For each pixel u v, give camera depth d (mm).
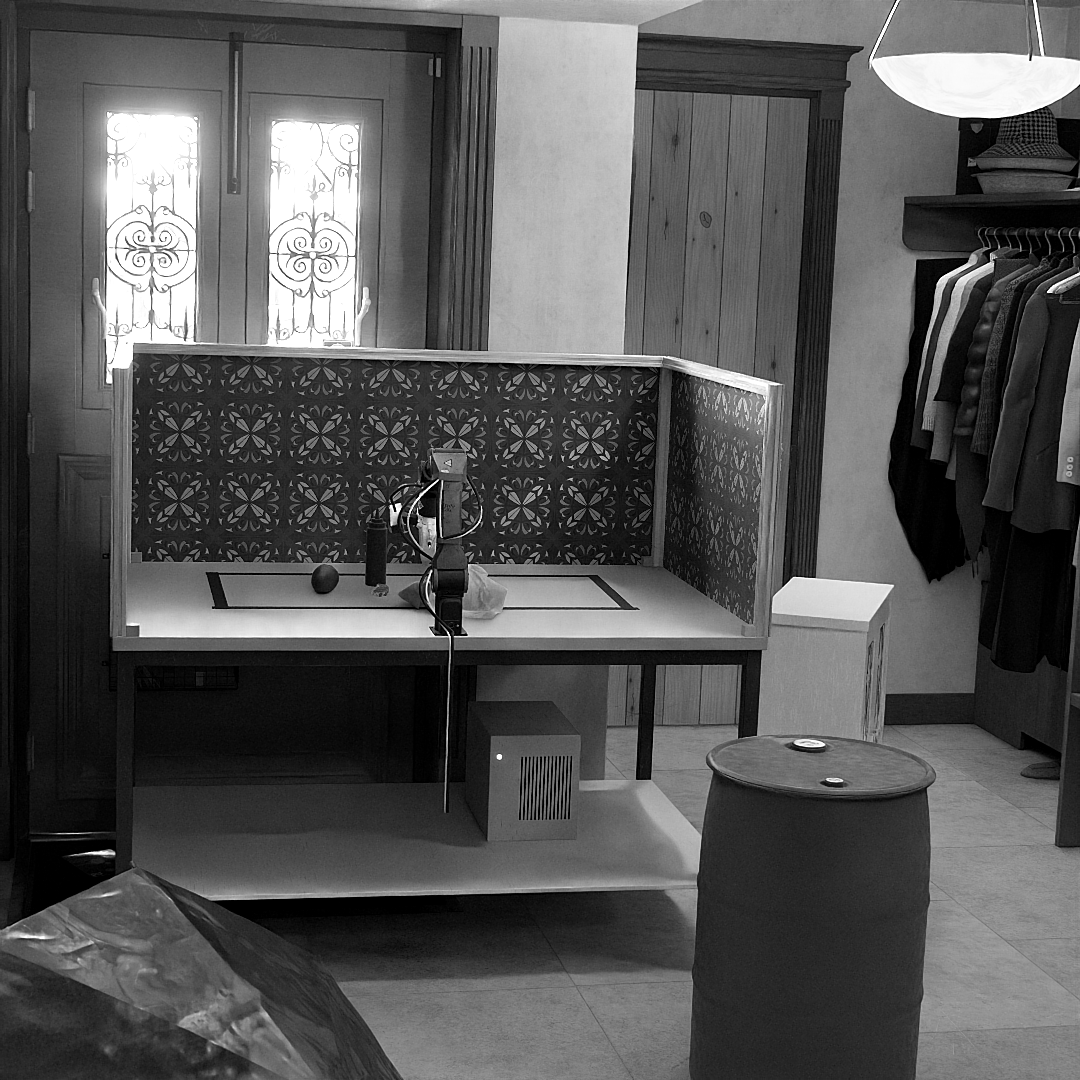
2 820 5612
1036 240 7485
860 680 5356
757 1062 4041
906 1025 4088
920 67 4289
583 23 5640
